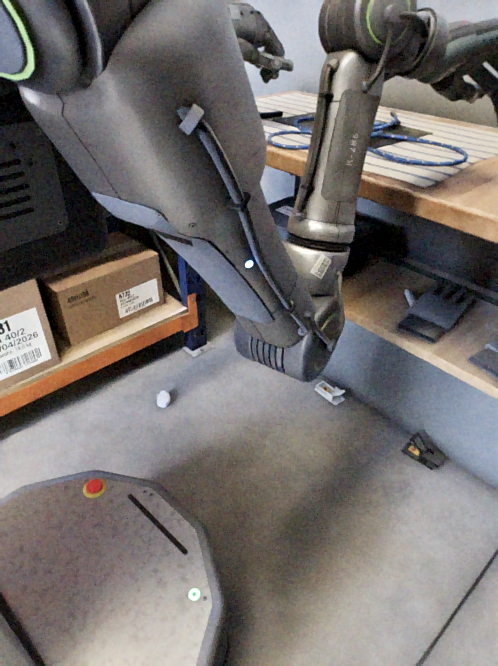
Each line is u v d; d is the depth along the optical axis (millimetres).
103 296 1494
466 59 505
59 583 847
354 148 491
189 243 319
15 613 806
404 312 1019
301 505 1267
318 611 1053
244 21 792
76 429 1479
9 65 189
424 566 1136
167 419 1515
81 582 849
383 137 866
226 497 1286
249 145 263
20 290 1236
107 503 978
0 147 290
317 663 972
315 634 1015
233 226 307
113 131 217
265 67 839
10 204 308
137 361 1748
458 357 896
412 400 1418
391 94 1092
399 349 1377
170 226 276
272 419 1518
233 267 350
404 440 1451
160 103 207
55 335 1537
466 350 914
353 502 1276
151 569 868
